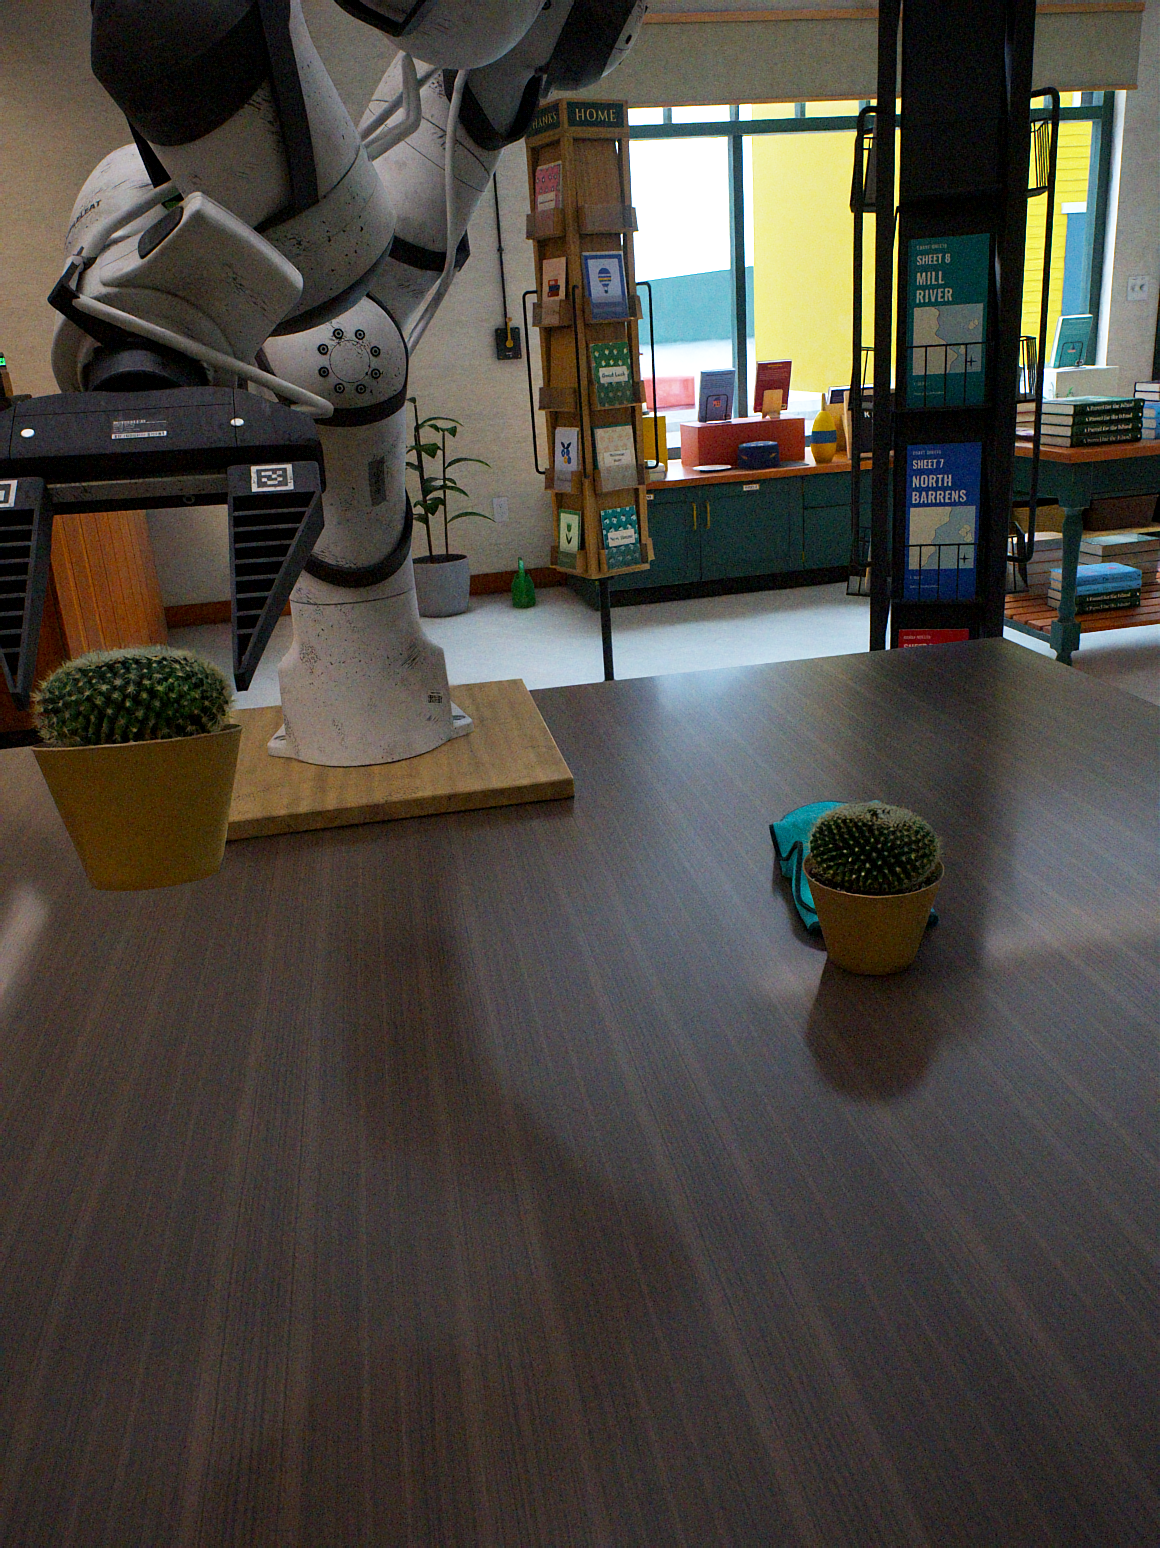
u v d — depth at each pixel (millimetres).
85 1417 443
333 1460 419
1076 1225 501
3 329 5171
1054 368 5959
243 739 1150
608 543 3641
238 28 546
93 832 457
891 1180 534
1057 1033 632
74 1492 414
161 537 5567
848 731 1110
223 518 5597
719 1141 567
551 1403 435
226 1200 551
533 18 765
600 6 864
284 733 1127
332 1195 550
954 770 999
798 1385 435
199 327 594
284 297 591
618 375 3510
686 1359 449
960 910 768
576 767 1067
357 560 1011
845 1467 403
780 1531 383
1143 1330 448
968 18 1660
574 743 1130
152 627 4612
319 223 619
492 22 731
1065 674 1232
